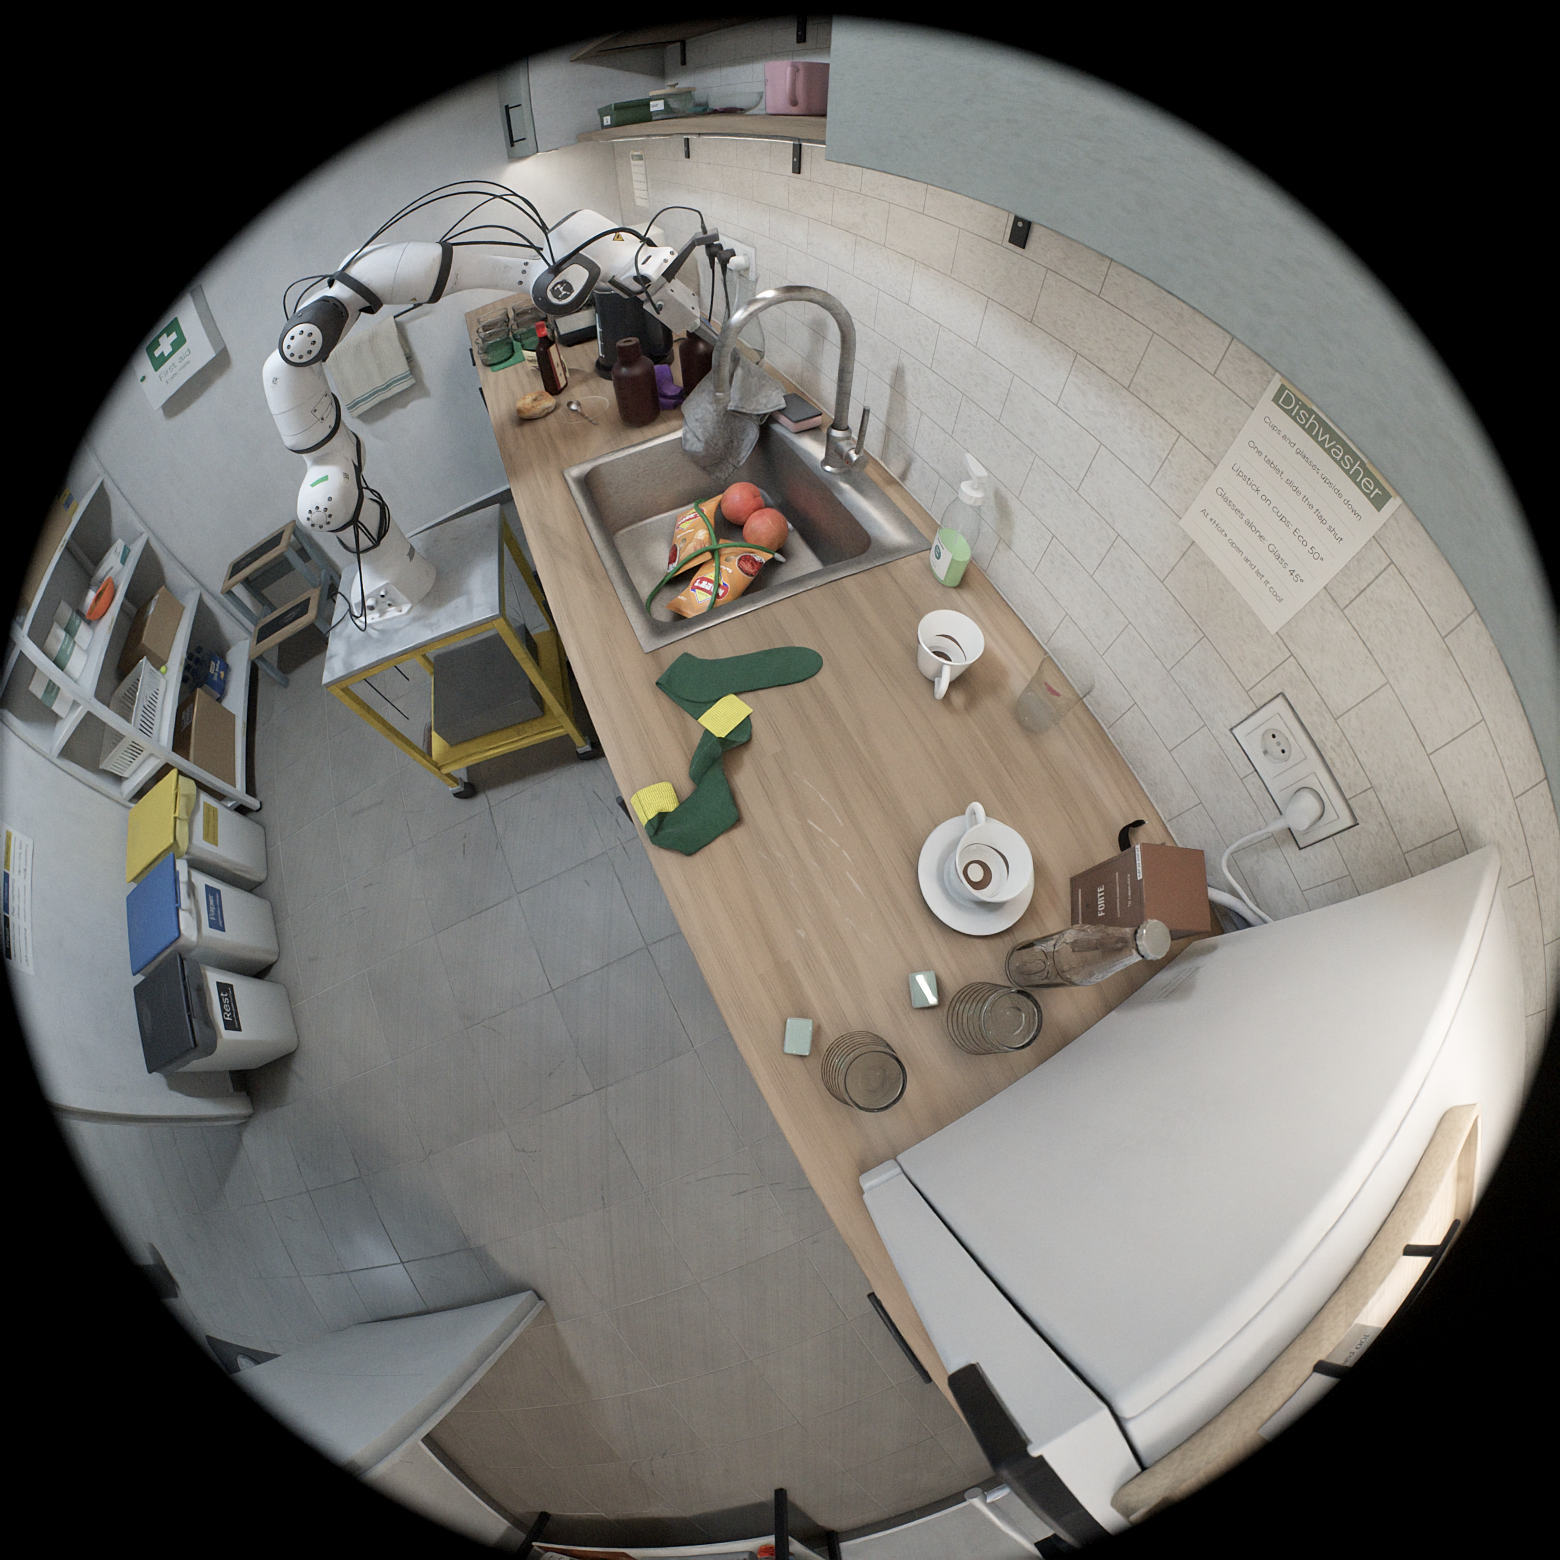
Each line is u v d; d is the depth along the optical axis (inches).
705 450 35.01
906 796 25.36
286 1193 42.97
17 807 17.30
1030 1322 7.18
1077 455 19.89
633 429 35.03
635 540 38.85
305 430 21.66
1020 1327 6.90
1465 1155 3.56
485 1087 51.10
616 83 17.12
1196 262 3.48
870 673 27.60
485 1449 31.65
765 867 24.11
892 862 24.29
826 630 28.47
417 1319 38.17
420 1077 50.85
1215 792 21.32
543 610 56.93
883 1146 20.15
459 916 57.45
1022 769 25.97
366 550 32.07
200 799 46.70
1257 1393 2.95
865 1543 25.13
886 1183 17.26
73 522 18.85
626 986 55.62
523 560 49.46
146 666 40.64
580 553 30.36
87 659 29.22
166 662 46.70
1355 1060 7.04
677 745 26.02
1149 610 20.79
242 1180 42.14
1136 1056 15.62
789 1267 45.70
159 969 34.22
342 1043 51.29
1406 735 11.14
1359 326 2.04
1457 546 2.49
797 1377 40.53
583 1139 49.86
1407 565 8.83
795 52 10.38
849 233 21.91
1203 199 2.49
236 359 30.91
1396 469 2.87
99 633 30.50
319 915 56.47
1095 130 2.63
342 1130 47.50
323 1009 52.47
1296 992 11.50
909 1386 39.79
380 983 54.20
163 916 36.27
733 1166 49.54
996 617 29.18
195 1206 37.85
